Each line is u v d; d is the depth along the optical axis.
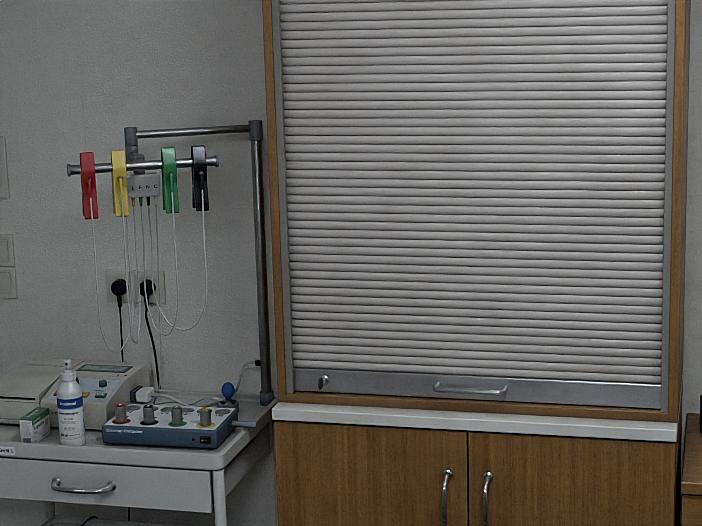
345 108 2.828
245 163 3.306
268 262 3.342
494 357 2.855
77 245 3.458
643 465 2.760
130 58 3.324
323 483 2.940
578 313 2.795
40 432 3.089
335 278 2.907
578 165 2.734
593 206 2.743
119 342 3.484
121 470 2.987
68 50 3.359
